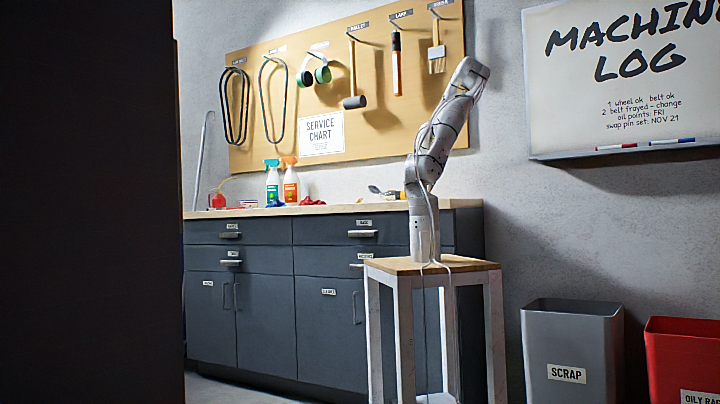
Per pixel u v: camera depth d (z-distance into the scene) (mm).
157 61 713
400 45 2291
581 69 1912
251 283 2483
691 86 1717
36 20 584
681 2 1732
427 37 2274
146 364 679
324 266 2228
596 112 1883
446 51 2223
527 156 2046
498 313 1411
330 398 2301
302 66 2610
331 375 2209
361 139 2477
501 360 1409
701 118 1702
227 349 2583
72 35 617
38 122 581
